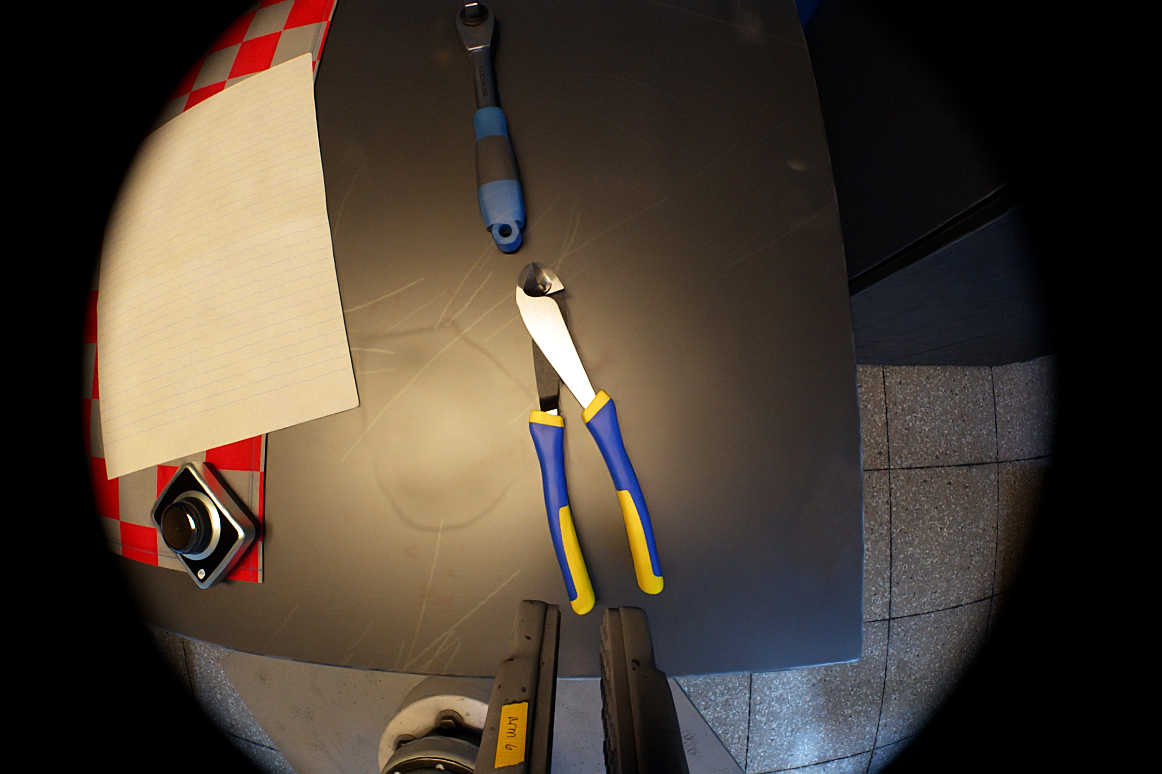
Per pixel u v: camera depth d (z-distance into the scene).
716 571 0.245
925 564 1.043
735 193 0.274
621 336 0.262
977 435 1.085
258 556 0.244
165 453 0.251
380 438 0.255
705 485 0.251
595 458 0.253
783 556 0.246
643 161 0.277
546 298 0.249
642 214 0.272
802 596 0.243
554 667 0.087
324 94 0.285
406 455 0.254
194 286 0.265
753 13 0.294
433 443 0.255
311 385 0.257
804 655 0.238
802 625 0.241
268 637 0.240
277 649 0.239
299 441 0.255
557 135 0.279
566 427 0.256
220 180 0.275
